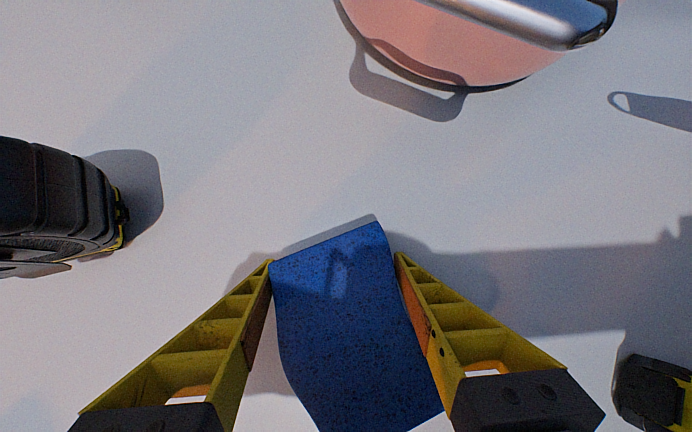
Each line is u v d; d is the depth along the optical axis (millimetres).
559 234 169
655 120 196
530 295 159
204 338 97
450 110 183
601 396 149
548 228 170
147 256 146
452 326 106
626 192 180
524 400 67
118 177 155
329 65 184
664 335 160
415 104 182
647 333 159
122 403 74
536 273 162
